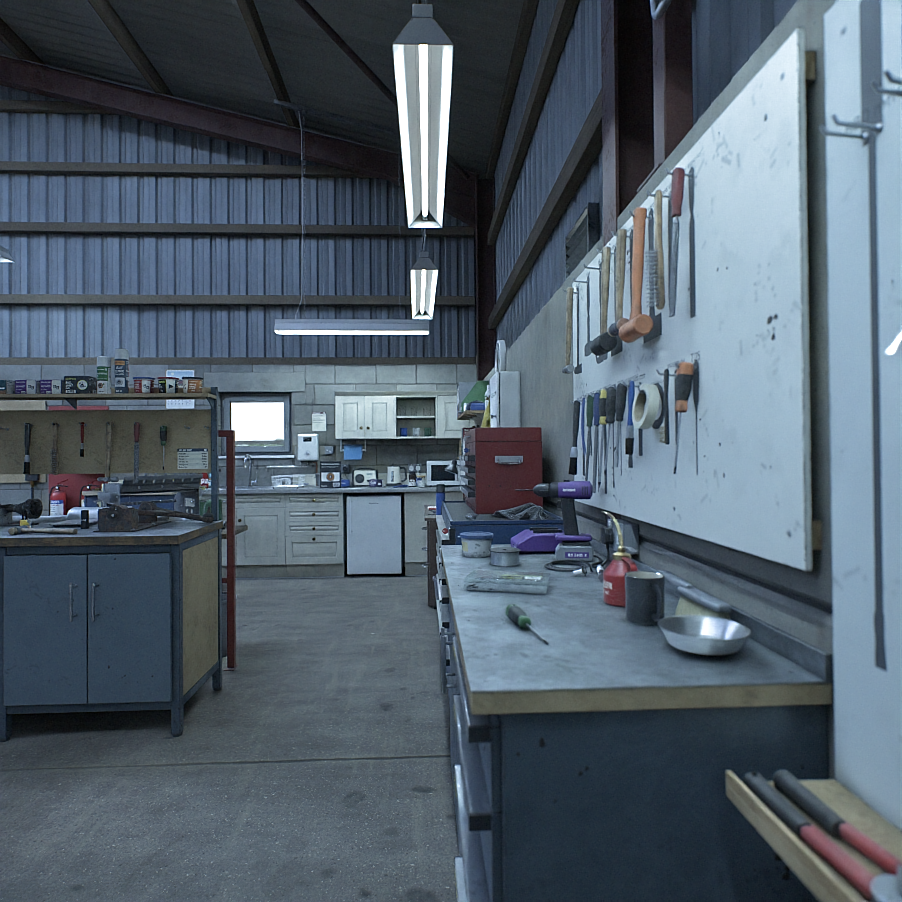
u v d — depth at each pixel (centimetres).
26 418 320.5
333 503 610.4
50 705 266.8
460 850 169.6
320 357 680.6
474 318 697.1
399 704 301.8
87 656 265.9
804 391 92.9
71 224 668.9
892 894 60.8
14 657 263.9
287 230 680.2
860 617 81.1
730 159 114.0
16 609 264.2
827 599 93.0
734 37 157.7
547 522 243.5
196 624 291.1
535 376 328.9
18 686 263.9
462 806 122.1
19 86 644.4
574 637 114.3
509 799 90.1
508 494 278.5
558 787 90.5
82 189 677.7
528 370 350.2
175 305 682.6
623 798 91.0
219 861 186.1
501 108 547.5
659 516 149.4
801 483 93.4
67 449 321.4
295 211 688.6
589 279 209.4
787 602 104.1
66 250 677.9
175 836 198.5
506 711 89.2
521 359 374.2
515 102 516.1
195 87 656.5
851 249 82.2
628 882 90.9
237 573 611.5
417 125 249.7
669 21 163.4
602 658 102.5
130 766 243.6
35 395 307.7
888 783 76.4
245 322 684.6
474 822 92.2
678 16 163.5
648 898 91.0
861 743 81.1
